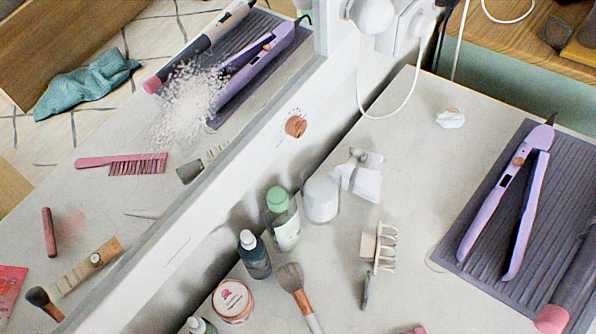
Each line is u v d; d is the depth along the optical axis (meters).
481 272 0.626
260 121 0.505
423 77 0.815
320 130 0.745
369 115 0.799
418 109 0.784
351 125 0.851
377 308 0.637
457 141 0.737
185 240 0.498
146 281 0.481
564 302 0.534
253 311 0.664
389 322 0.624
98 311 0.439
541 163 0.651
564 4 0.828
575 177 0.664
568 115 0.836
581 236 0.620
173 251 0.491
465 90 0.782
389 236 0.657
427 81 0.808
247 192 0.657
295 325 0.649
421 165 0.730
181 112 0.390
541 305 0.589
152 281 0.491
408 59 0.904
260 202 0.713
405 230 0.683
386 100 0.807
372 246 0.659
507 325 0.590
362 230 0.698
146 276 0.475
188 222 0.482
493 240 0.643
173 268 0.512
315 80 0.533
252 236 0.585
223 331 0.667
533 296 0.597
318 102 0.573
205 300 0.697
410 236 0.677
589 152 0.676
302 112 0.553
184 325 0.685
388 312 0.631
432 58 1.039
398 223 0.691
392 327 0.620
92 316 0.436
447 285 0.631
